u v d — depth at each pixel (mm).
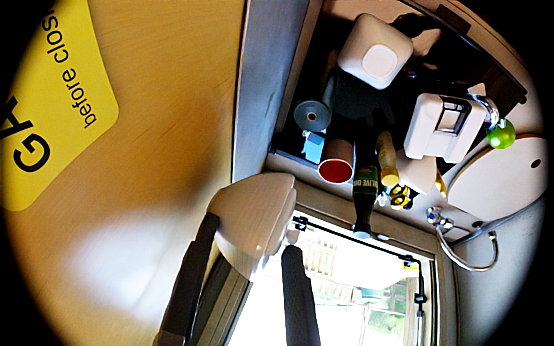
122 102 62
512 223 362
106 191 68
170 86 86
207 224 133
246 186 178
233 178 280
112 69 50
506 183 318
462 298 436
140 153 84
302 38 328
